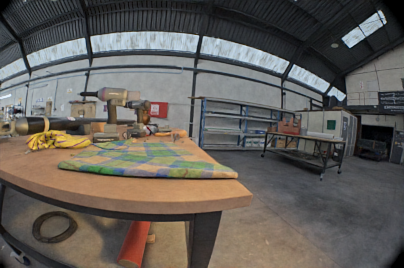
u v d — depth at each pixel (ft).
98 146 1.222
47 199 0.462
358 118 14.438
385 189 2.783
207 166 0.947
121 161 0.894
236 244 2.686
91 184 0.526
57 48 9.642
